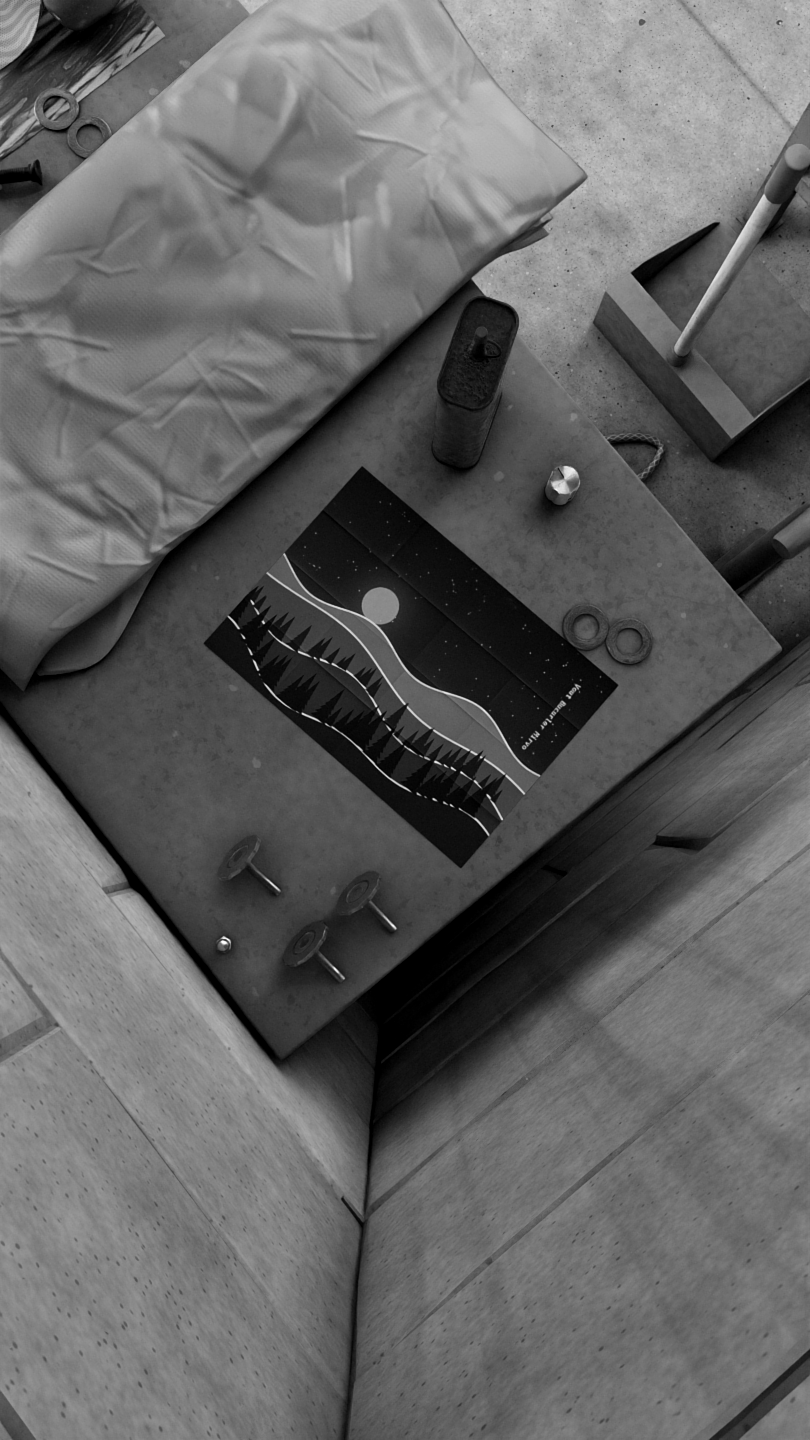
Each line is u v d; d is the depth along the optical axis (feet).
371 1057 3.829
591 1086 2.046
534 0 6.028
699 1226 1.327
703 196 5.937
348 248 2.675
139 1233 1.443
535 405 2.742
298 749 2.672
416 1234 2.027
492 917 4.856
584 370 5.859
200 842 2.654
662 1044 1.971
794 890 2.198
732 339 5.859
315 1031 2.619
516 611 2.699
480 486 2.726
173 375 2.673
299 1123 2.458
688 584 2.705
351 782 2.666
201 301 2.684
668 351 5.495
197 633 2.696
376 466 2.730
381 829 2.656
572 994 2.716
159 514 2.636
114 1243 1.368
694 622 2.698
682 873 3.014
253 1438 1.334
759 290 5.881
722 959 2.143
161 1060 1.984
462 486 2.726
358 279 2.672
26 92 2.807
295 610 2.699
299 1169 2.243
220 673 2.687
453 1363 1.468
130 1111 1.707
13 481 2.619
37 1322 1.121
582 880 4.065
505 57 6.001
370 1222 2.289
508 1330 1.439
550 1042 2.483
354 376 2.682
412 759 2.669
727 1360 1.074
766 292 5.881
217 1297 1.511
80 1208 1.355
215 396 2.662
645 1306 1.259
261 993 2.624
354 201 2.681
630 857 3.808
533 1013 2.828
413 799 2.661
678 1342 1.155
